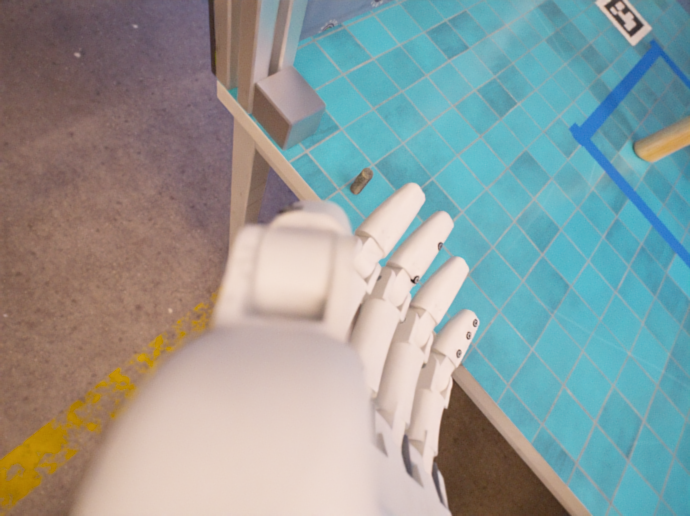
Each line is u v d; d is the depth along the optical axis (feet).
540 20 1.480
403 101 1.085
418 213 0.978
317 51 1.032
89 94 3.213
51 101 3.088
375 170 0.974
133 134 3.237
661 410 1.057
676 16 1.951
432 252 0.444
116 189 3.050
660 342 1.142
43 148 2.958
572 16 1.577
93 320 2.717
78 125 3.103
